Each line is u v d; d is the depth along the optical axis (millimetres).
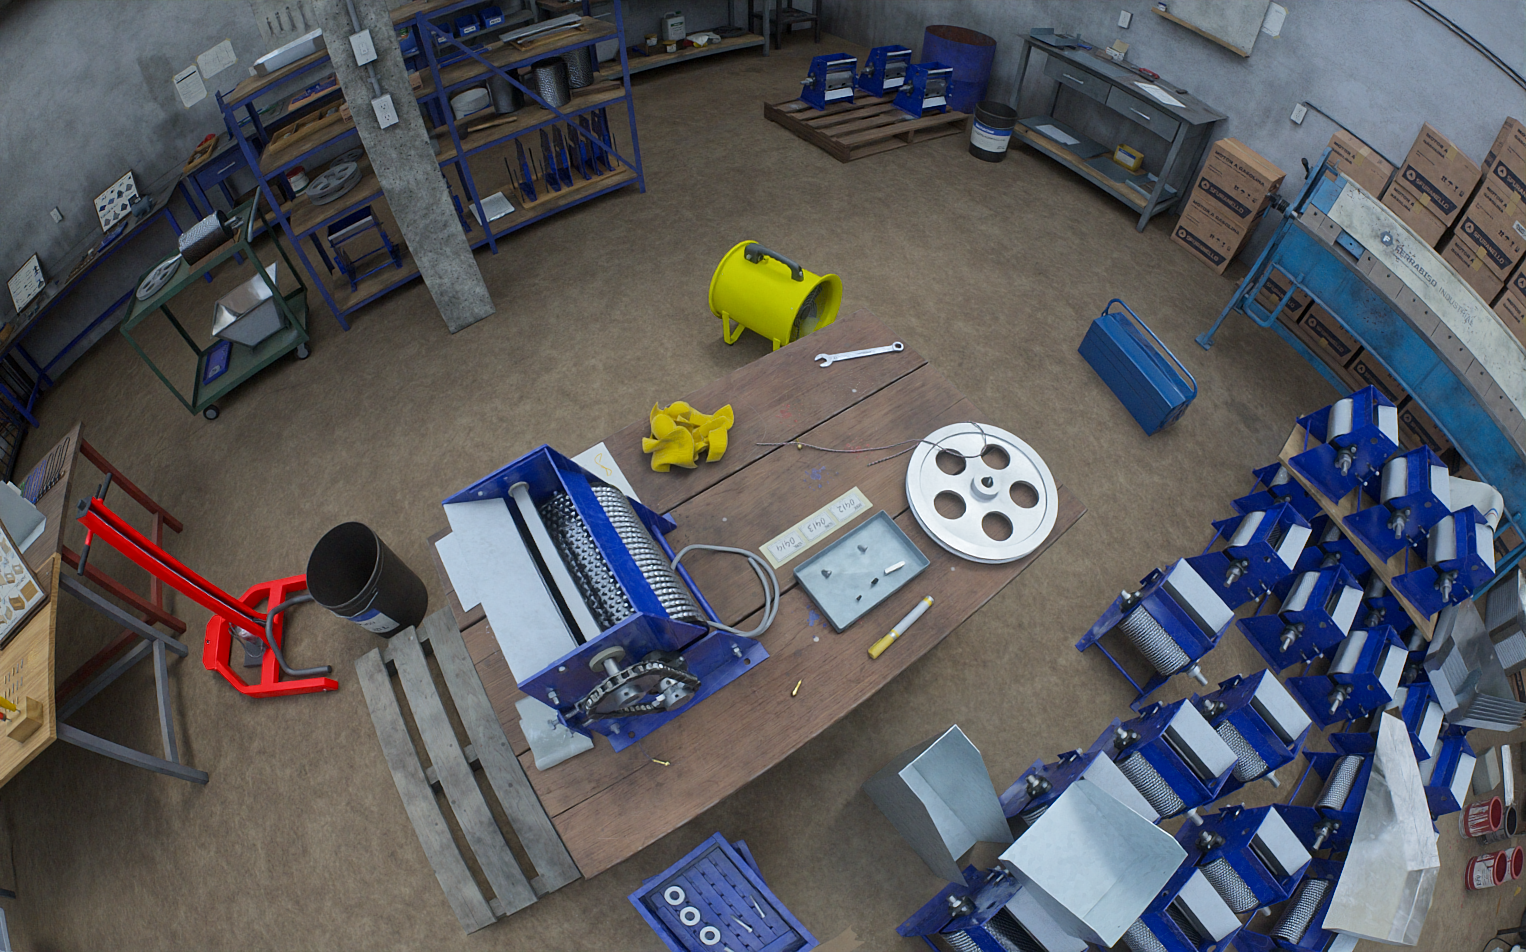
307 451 2135
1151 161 3360
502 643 555
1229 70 2484
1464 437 1488
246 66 2516
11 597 743
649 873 1365
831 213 3075
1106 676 1687
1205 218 2893
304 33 2658
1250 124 2578
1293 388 2477
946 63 3710
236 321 2086
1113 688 1663
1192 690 1637
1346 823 1073
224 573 1774
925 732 1611
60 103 1437
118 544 936
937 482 1073
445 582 961
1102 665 1709
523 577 632
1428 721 1147
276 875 1173
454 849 1255
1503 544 1645
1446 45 1173
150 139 2264
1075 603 1837
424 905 1229
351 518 1959
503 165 3498
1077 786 1185
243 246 1832
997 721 1623
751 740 836
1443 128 1465
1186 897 1017
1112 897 984
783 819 1468
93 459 1334
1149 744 1280
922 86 3431
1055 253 2964
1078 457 2180
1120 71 2823
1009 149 3704
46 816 906
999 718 1628
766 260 2167
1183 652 1466
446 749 1416
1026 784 1498
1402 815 962
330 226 2324
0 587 708
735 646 863
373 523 1952
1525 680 1284
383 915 1184
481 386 2340
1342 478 1564
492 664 883
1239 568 1671
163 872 1030
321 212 2114
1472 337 1374
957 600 969
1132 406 2292
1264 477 2102
